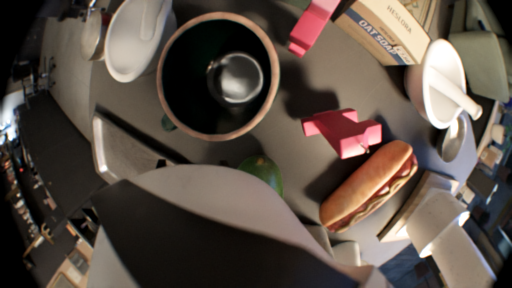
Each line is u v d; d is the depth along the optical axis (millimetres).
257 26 68
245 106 153
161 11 77
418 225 170
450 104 93
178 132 179
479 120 432
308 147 175
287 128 168
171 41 72
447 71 84
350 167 181
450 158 135
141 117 174
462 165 159
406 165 126
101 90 157
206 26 77
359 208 156
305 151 177
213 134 99
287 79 146
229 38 111
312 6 51
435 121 94
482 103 387
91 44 81
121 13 74
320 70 139
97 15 65
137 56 123
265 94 143
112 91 158
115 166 216
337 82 142
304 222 228
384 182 134
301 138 171
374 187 139
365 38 104
